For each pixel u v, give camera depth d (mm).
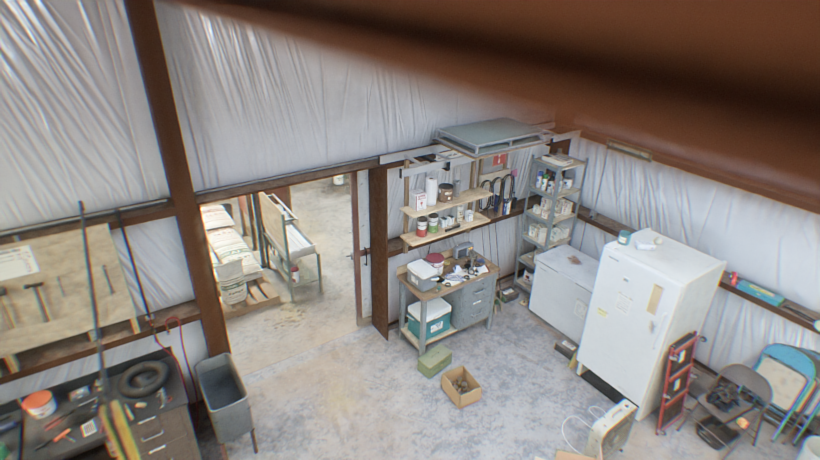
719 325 5069
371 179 4939
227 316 5895
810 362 4347
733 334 4973
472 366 5318
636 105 285
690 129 193
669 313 4018
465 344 5630
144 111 3464
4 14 2844
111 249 3503
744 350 4925
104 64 3218
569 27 310
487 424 4640
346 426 4585
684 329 4323
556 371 5279
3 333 3328
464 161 4560
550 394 4988
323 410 4745
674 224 5216
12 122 3062
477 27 379
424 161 5131
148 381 3860
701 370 5333
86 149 3357
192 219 3767
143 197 3720
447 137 4826
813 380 4356
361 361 5350
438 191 4986
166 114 3364
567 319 5658
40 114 3125
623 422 4151
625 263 4258
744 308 4823
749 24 228
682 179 5020
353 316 6041
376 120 4587
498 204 5635
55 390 3685
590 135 232
